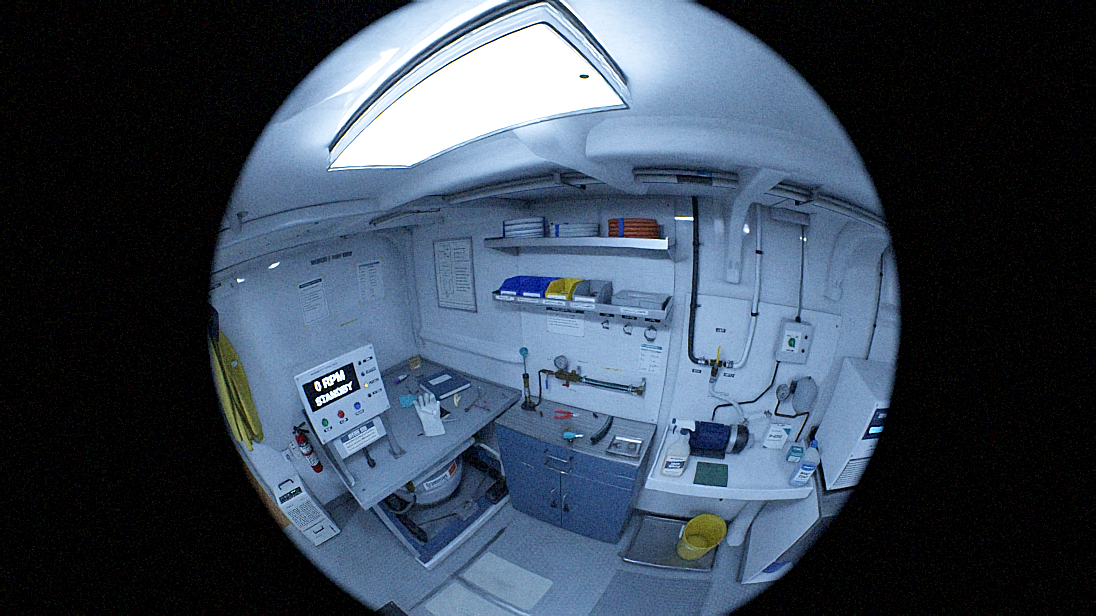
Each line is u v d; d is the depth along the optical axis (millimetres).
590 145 369
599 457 1150
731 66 113
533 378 1624
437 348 2041
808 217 700
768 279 919
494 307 1648
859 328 662
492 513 1615
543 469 1350
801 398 800
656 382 1273
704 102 203
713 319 1072
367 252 1667
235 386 649
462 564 1152
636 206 1109
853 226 455
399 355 2028
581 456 1197
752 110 179
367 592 642
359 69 88
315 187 354
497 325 1673
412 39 90
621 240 942
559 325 1445
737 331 1027
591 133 356
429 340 2062
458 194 845
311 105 86
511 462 1463
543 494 1427
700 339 1122
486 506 1594
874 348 600
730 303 1018
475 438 1522
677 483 908
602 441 1245
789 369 919
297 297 1197
